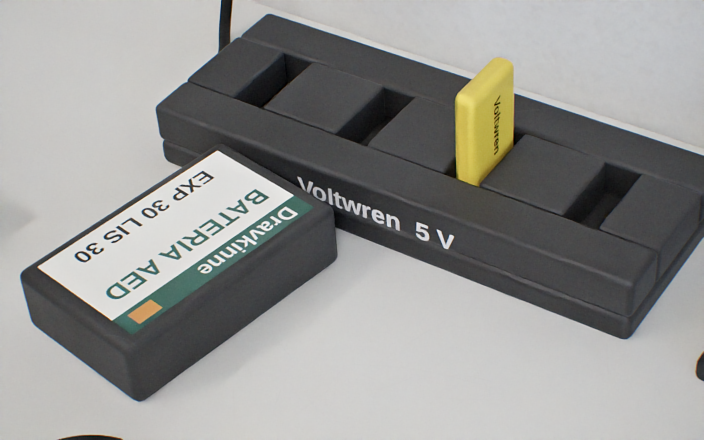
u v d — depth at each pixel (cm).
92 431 62.3
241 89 73.4
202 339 64.1
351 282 67.9
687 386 62.2
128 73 80.6
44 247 70.8
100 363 63.5
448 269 67.6
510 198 66.3
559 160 67.9
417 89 72.4
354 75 73.8
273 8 84.5
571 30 74.2
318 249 67.3
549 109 70.7
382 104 73.3
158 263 64.7
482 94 65.4
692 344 63.9
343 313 66.5
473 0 76.6
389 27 80.9
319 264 67.8
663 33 71.2
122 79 80.3
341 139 69.9
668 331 64.6
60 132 77.2
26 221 72.3
